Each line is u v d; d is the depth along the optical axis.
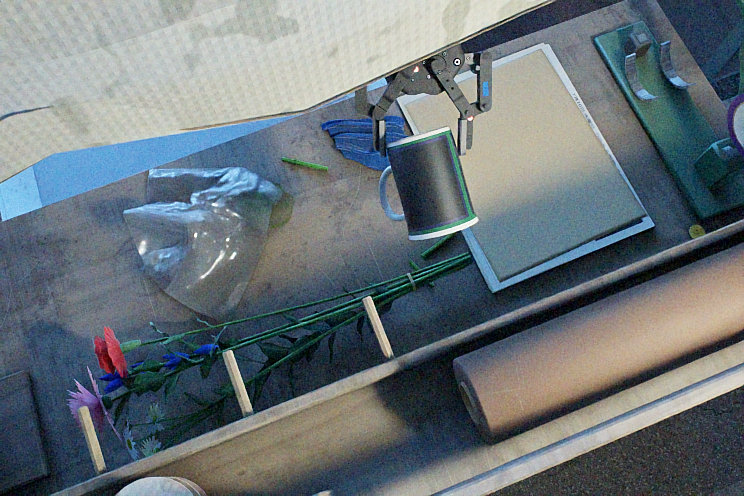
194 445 0.597
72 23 0.238
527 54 1.081
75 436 0.915
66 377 0.941
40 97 0.269
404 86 0.678
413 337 0.948
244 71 0.283
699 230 0.986
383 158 1.031
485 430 0.568
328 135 1.054
